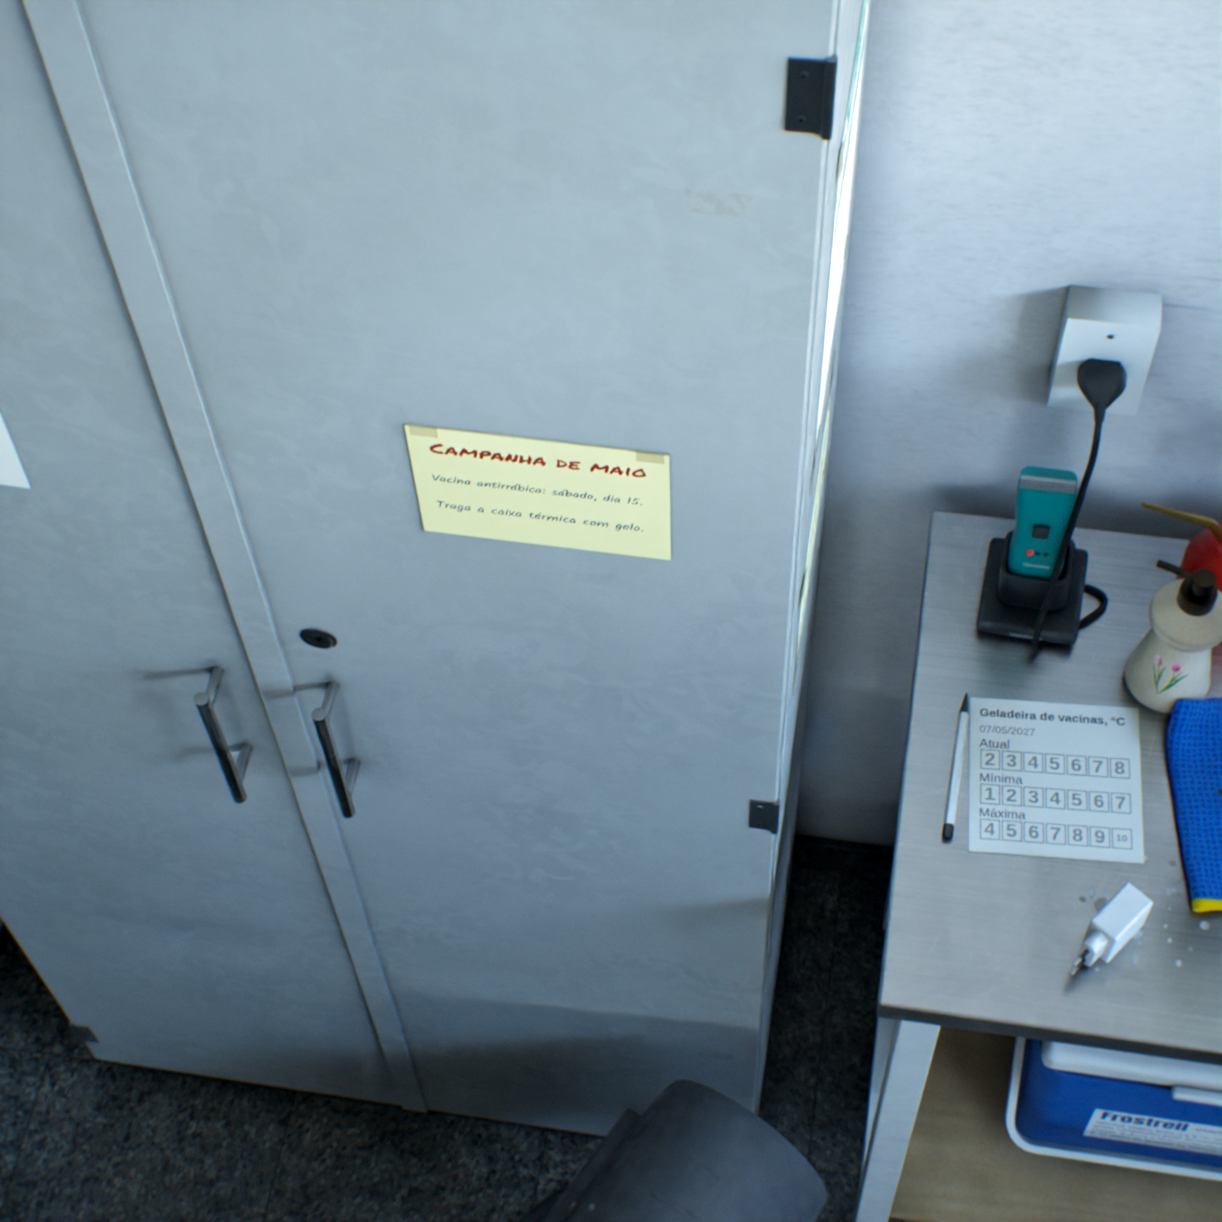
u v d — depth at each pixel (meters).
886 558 2.166
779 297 1.211
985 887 1.825
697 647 1.552
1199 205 1.680
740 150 1.118
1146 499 2.013
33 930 2.265
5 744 1.883
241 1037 2.450
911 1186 2.358
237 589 1.578
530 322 1.266
